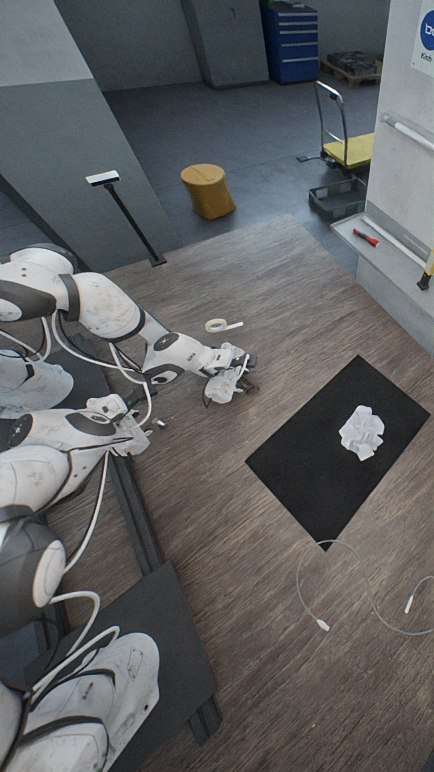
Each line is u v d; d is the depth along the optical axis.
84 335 1.202
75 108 1.683
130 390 1.097
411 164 1.309
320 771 0.665
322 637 0.785
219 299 1.379
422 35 1.002
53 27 1.452
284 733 0.689
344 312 1.416
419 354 1.327
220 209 2.968
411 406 1.178
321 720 0.706
